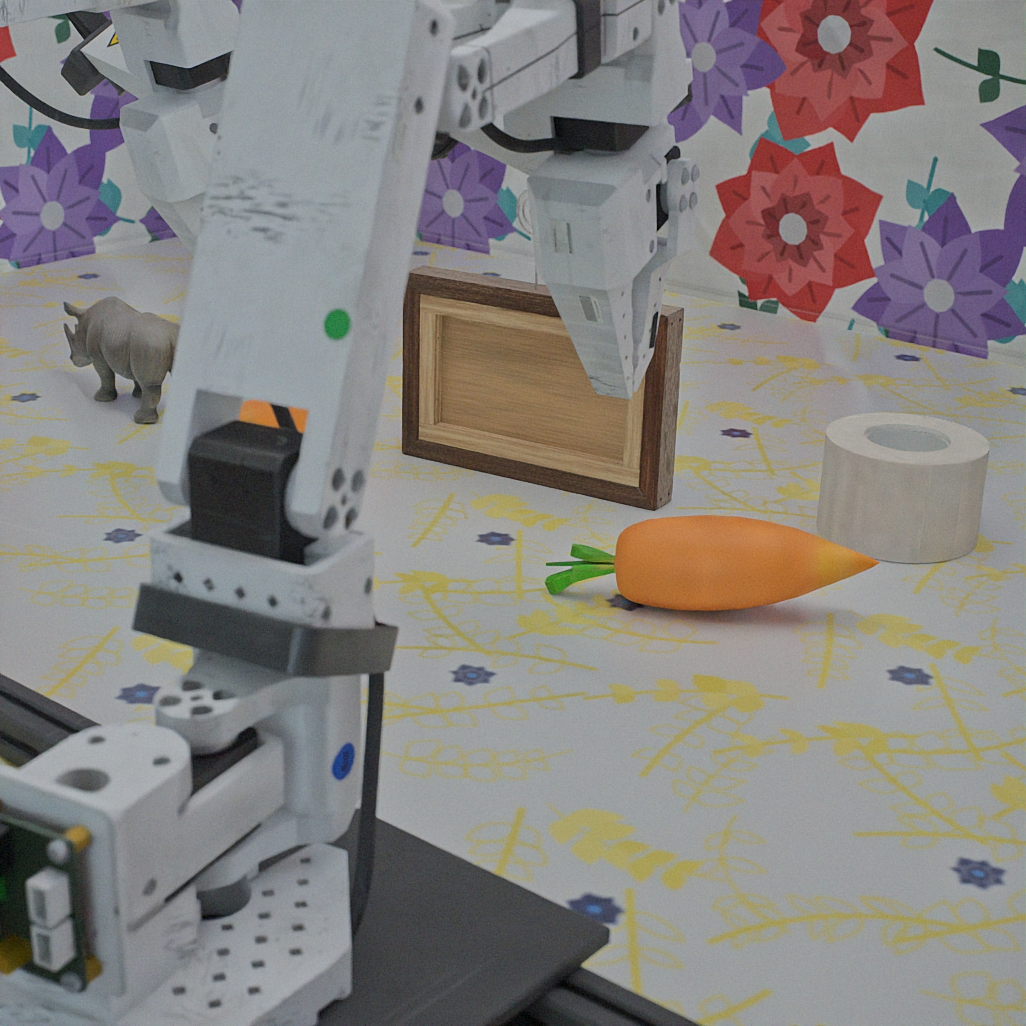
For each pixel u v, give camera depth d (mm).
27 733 589
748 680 681
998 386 1074
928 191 1126
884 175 1143
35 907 378
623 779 606
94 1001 408
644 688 673
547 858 557
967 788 604
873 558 803
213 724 431
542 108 590
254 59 439
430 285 881
